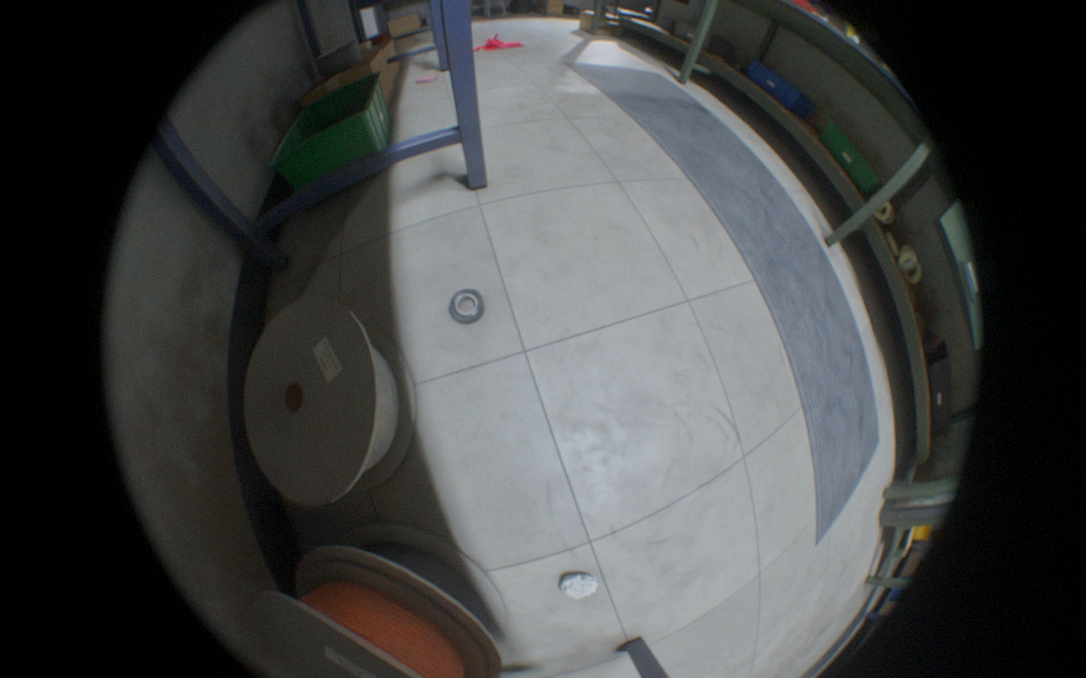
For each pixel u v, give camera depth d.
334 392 0.274
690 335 0.462
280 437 0.246
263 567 0.168
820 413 0.426
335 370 0.281
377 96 0.471
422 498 0.359
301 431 0.254
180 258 0.142
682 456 0.399
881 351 0.515
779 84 0.522
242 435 0.276
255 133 0.283
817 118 0.553
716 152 0.670
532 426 0.404
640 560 0.343
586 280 0.480
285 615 0.074
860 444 0.399
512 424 0.403
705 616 0.291
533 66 0.814
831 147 0.482
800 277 0.537
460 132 0.379
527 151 0.584
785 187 0.688
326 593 0.152
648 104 0.735
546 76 0.770
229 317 0.299
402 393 0.398
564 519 0.364
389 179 0.543
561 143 0.602
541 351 0.438
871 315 0.560
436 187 0.534
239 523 0.175
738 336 0.469
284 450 0.242
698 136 0.692
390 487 0.359
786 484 0.380
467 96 0.312
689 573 0.331
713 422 0.417
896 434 0.407
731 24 0.542
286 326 0.292
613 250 0.504
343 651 0.077
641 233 0.522
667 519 0.366
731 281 0.507
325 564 0.195
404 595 0.200
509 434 0.399
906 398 0.445
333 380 0.278
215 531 0.109
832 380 0.454
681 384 0.435
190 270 0.176
